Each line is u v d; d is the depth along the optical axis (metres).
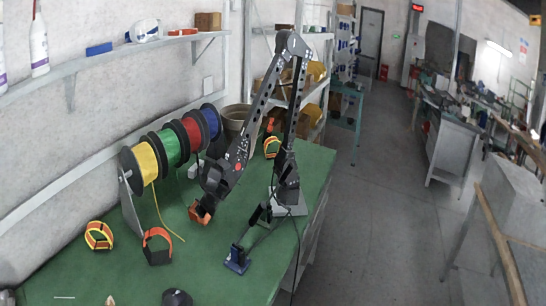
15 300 0.376
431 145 2.712
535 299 0.391
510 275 0.589
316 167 1.334
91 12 0.670
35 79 0.425
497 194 0.935
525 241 0.695
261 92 0.814
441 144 2.493
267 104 2.303
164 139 0.895
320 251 1.930
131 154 0.758
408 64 7.285
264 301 0.679
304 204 1.039
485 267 1.521
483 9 5.176
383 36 7.743
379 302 1.496
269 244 0.872
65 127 0.667
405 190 2.666
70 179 0.703
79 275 0.614
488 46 5.457
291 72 2.171
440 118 2.458
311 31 1.935
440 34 8.957
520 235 0.719
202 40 1.313
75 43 0.640
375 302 1.500
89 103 0.756
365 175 2.922
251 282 0.733
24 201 0.507
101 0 0.696
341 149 3.474
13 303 0.377
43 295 0.486
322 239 2.042
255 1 1.735
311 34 1.682
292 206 1.025
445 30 8.741
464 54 6.968
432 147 2.650
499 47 4.918
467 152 2.299
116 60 0.838
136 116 1.001
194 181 1.159
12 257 0.443
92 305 0.547
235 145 0.823
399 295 1.518
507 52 4.735
